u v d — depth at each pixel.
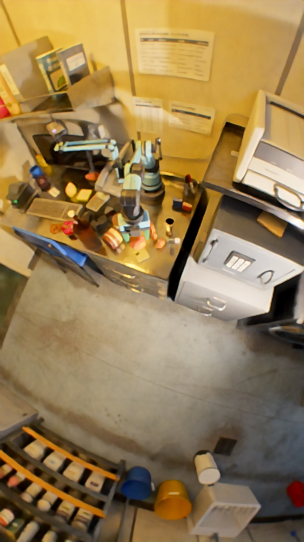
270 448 1.294
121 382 1.530
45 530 0.445
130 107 0.702
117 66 0.490
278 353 1.531
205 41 0.318
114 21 0.280
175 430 1.407
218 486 1.162
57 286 1.758
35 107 0.543
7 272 1.823
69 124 0.876
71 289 1.745
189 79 0.494
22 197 1.068
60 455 1.192
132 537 0.727
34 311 1.704
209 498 1.019
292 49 0.226
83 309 1.695
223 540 0.753
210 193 1.121
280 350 1.537
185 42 0.340
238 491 1.095
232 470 1.262
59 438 1.282
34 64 0.381
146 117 0.738
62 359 1.587
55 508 0.758
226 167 0.582
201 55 0.377
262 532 0.796
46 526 0.457
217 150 0.607
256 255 0.691
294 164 0.384
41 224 1.075
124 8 0.224
